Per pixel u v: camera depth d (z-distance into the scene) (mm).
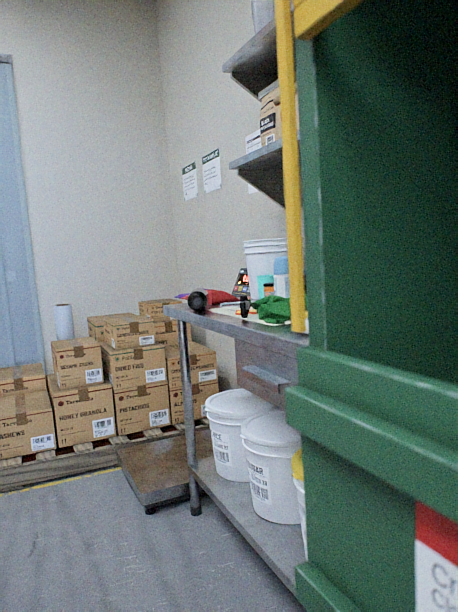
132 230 3661
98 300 3607
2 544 1960
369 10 759
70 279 3517
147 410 2757
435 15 811
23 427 2506
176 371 2806
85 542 1942
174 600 1583
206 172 3060
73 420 2602
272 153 1776
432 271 856
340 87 750
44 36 3312
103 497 2301
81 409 2614
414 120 812
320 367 744
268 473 1559
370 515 672
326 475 763
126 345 2731
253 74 2056
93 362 2668
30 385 2906
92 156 3504
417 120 814
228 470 1893
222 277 3020
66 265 3498
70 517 2139
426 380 571
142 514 2127
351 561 726
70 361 2618
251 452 1596
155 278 3762
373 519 667
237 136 2616
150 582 1679
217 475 1949
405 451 550
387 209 806
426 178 833
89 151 3493
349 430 642
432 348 872
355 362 677
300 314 757
